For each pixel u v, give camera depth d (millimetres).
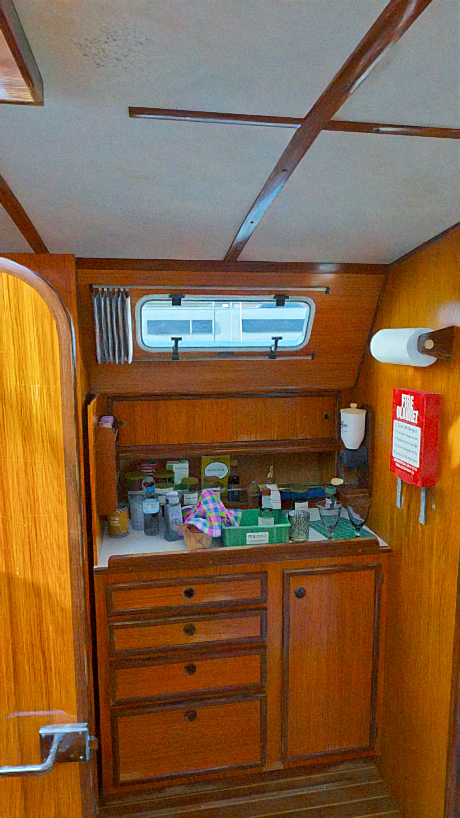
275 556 1715
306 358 1924
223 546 1799
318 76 682
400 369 1690
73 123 816
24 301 743
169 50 619
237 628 1735
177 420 2064
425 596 1575
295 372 1973
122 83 698
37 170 986
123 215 1245
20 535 789
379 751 1911
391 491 1775
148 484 2256
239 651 1741
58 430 771
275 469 2451
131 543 1829
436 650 1522
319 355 1939
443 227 1391
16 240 1405
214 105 766
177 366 1877
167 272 1647
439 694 1513
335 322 1857
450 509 1433
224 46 611
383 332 1580
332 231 1400
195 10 543
